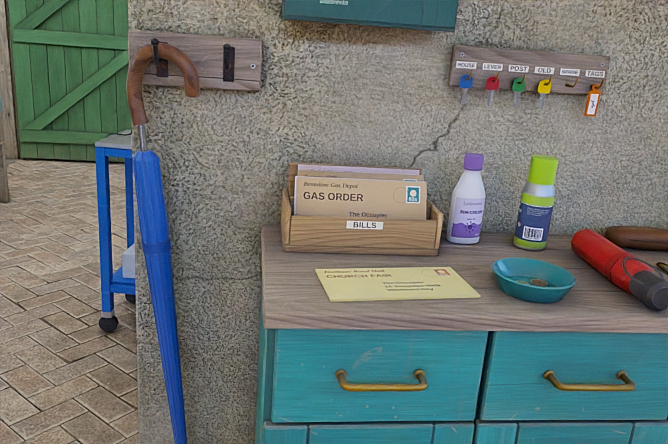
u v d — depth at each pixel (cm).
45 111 497.8
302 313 78.2
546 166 104.6
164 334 109.4
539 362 86.2
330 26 103.9
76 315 255.0
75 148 511.5
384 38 105.4
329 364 82.2
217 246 113.2
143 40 98.8
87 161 521.4
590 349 86.5
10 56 487.0
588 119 114.4
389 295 84.6
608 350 86.9
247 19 101.8
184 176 108.6
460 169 114.6
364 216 101.3
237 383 122.6
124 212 393.6
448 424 87.8
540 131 113.9
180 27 101.0
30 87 493.1
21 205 391.7
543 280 94.0
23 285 279.5
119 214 389.0
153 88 103.3
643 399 90.3
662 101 114.9
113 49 491.9
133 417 193.0
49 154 510.5
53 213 381.0
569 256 107.4
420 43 106.6
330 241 99.2
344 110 108.5
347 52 105.5
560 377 87.4
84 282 286.9
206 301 116.4
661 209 122.0
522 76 108.5
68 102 497.8
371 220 99.0
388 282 89.1
